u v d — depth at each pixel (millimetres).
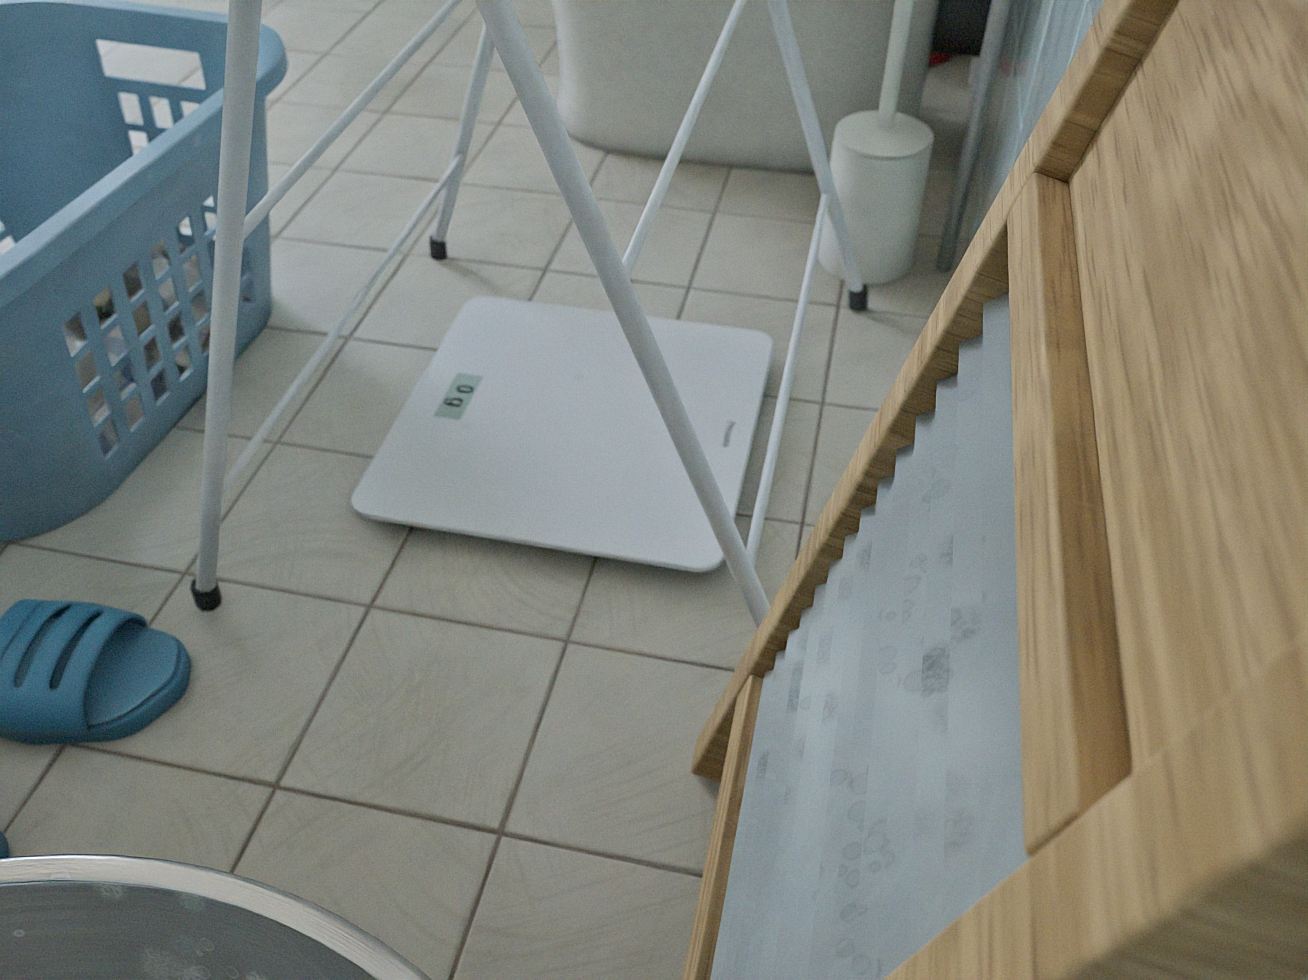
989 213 403
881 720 364
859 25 1119
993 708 275
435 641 773
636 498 842
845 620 467
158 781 693
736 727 584
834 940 332
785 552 833
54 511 835
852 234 1059
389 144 1311
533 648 768
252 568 823
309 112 1373
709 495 597
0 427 747
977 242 406
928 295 1079
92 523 858
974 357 407
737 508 867
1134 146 312
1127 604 226
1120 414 261
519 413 915
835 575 512
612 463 870
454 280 1101
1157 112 303
